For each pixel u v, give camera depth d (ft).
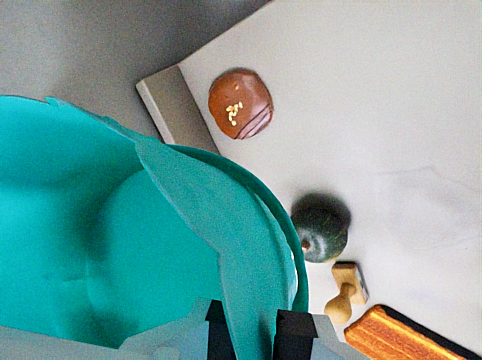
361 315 1.487
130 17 1.294
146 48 1.333
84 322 0.829
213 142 1.449
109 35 1.221
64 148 0.574
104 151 0.616
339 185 1.209
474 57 0.844
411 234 1.139
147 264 0.770
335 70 1.004
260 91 1.169
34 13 1.041
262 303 0.335
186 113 1.355
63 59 1.092
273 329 0.354
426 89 0.903
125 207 0.800
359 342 1.534
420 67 0.887
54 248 0.789
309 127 1.159
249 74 1.165
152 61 1.348
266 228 0.509
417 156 0.996
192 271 0.708
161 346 0.242
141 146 0.315
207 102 1.366
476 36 0.831
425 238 1.118
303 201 1.346
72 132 0.509
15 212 0.668
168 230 0.735
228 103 1.258
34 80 1.022
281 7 0.999
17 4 1.009
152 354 0.233
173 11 1.457
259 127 1.250
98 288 0.858
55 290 0.801
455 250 1.088
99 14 1.201
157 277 0.756
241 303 0.279
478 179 0.955
